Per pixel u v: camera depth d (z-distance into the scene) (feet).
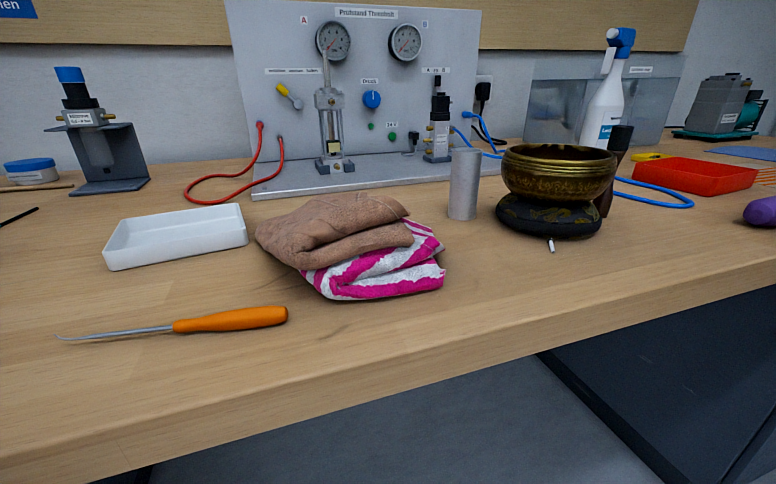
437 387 4.232
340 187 1.806
